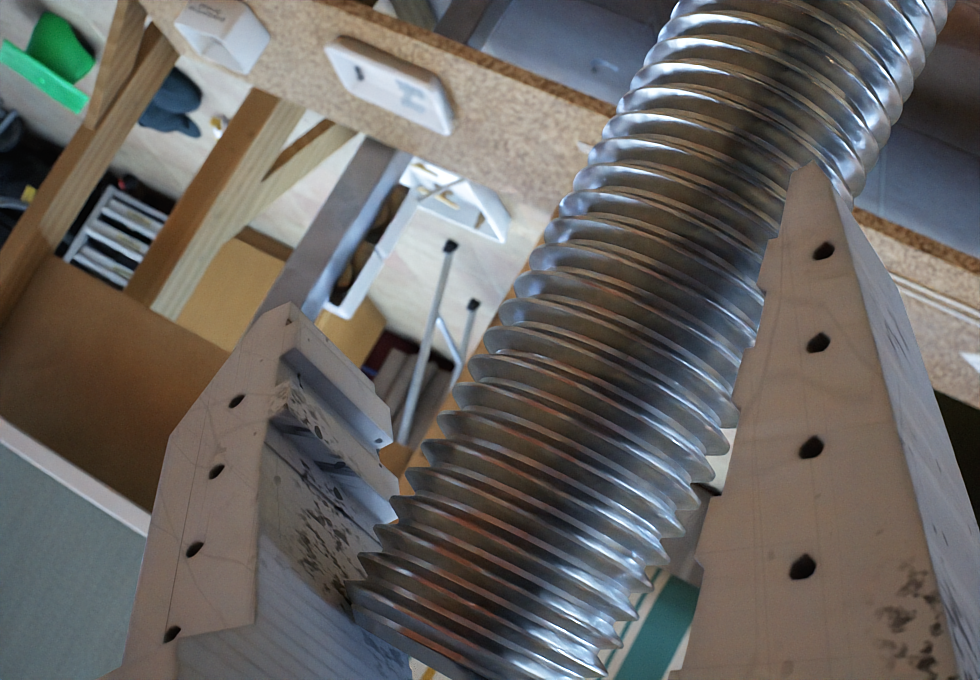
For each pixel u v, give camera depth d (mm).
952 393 1503
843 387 103
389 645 136
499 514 124
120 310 1712
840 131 138
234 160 1856
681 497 131
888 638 85
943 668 81
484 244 3127
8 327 1731
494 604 122
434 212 2140
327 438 144
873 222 1244
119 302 1716
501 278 3311
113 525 1505
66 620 1475
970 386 1456
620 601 127
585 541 124
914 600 86
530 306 132
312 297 1710
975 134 1638
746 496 100
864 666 84
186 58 3007
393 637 123
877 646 85
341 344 4238
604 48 1948
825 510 95
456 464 129
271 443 138
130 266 4601
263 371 148
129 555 1490
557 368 128
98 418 1666
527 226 2094
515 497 125
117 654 1453
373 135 1727
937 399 1687
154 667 104
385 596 123
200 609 122
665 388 127
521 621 122
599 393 126
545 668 123
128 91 1776
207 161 1862
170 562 131
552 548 124
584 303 131
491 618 121
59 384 1691
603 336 128
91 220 4454
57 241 1768
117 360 1689
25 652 1469
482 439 129
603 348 129
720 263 131
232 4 1526
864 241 123
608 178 136
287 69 1665
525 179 1590
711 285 131
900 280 1297
